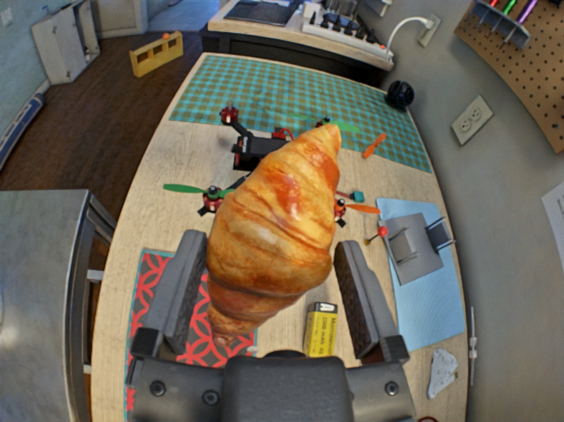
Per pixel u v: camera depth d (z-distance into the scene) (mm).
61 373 164
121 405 191
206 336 265
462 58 407
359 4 739
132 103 1378
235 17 615
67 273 227
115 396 194
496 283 318
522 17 171
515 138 294
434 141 541
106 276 266
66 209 263
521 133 278
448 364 302
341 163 453
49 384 146
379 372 56
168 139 391
